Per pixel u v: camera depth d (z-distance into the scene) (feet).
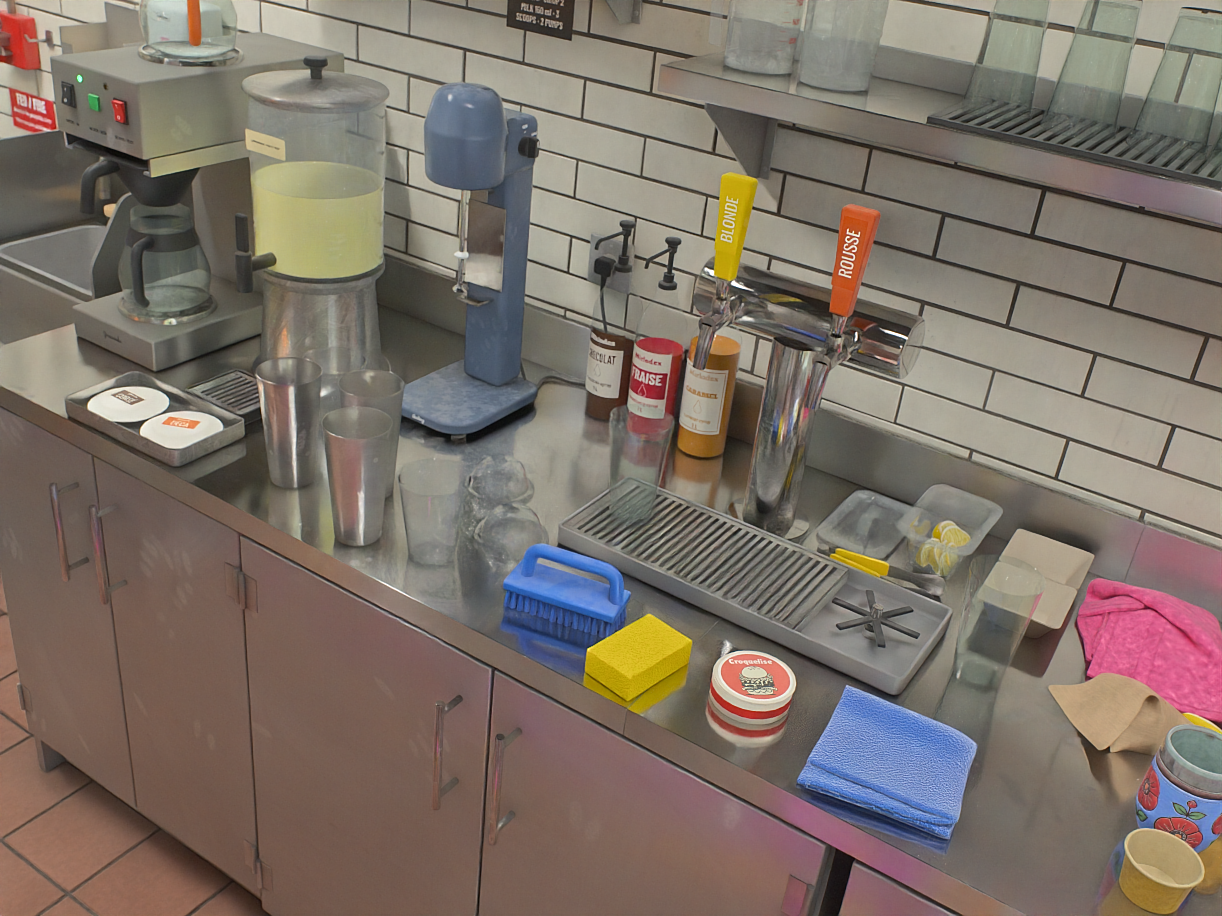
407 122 7.013
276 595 5.457
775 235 5.952
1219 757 3.999
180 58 6.208
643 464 6.088
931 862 3.930
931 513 5.933
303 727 5.729
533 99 6.463
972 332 5.568
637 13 5.904
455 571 5.111
